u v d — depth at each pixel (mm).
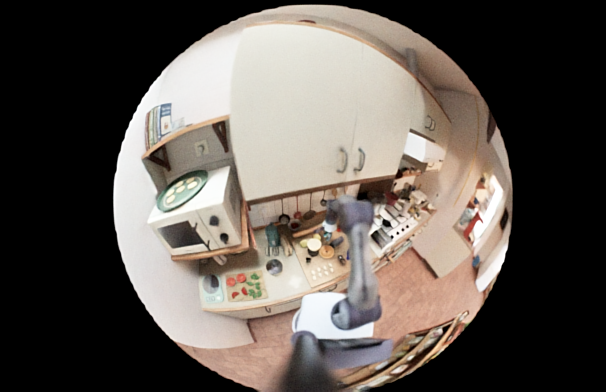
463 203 926
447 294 964
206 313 421
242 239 563
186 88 231
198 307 384
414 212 1287
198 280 558
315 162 485
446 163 1094
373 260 841
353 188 1176
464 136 667
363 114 426
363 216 336
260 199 481
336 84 319
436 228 1393
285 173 463
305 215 1050
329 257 822
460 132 707
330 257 841
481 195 777
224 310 468
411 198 1355
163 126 229
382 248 819
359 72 301
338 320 296
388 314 1066
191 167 522
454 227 1083
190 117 365
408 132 579
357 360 122
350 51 229
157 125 187
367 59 260
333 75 294
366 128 472
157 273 195
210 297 490
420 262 1637
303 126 383
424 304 1020
